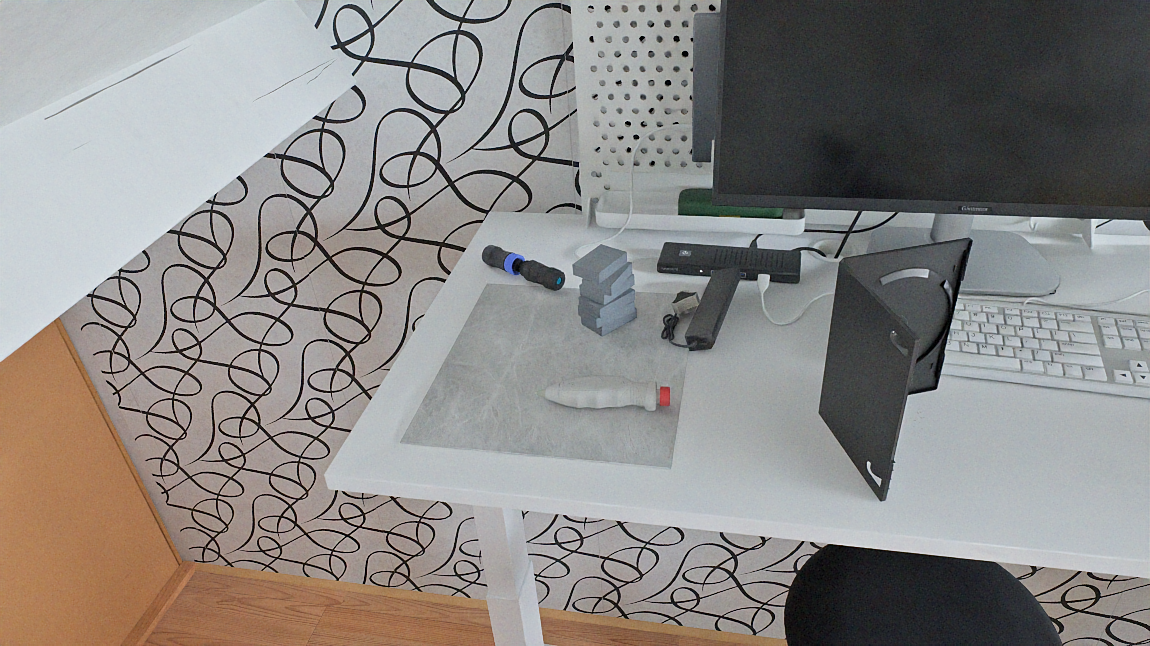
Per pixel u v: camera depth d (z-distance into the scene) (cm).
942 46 97.2
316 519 198.3
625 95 124.0
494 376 96.7
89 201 83.6
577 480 82.1
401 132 134.7
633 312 104.4
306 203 146.3
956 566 107.4
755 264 111.6
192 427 187.5
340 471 85.1
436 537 193.3
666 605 191.4
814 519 76.3
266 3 119.5
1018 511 75.7
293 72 118.7
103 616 193.1
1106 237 116.0
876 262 79.3
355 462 86.1
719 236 122.5
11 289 73.8
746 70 102.6
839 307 79.2
